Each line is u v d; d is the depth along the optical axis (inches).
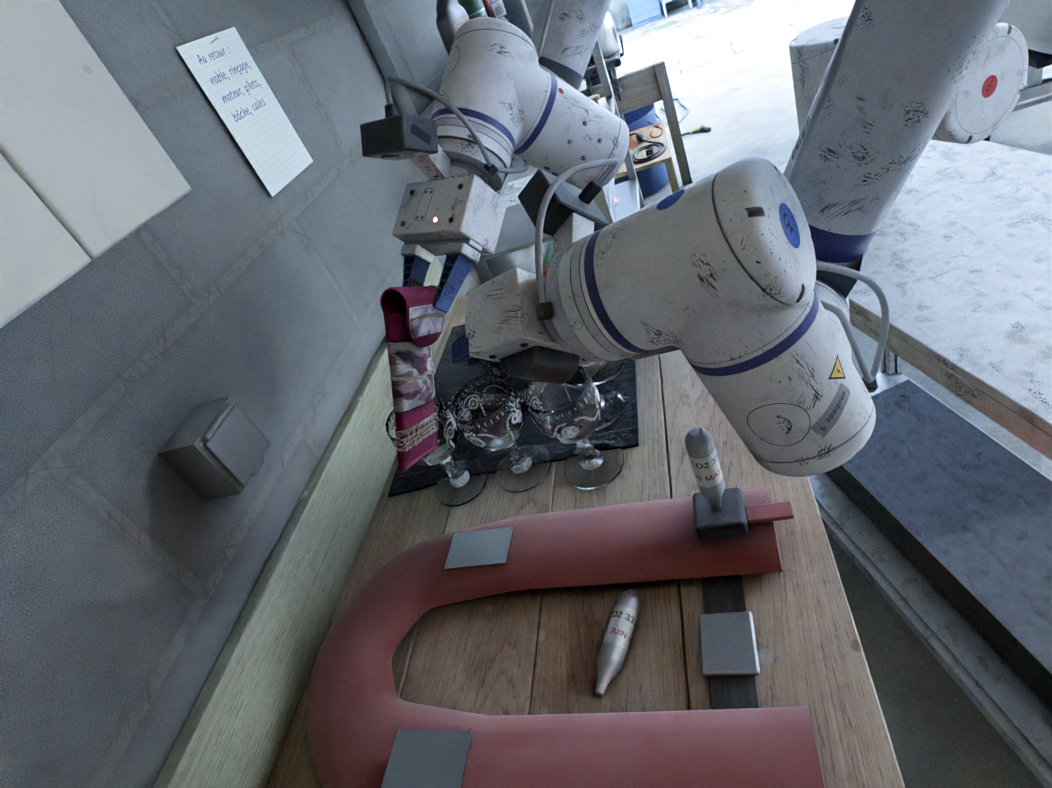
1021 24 80.01
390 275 45.50
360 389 37.76
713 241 14.06
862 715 18.77
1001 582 42.60
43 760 18.04
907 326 31.83
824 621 21.42
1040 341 27.83
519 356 19.60
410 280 26.22
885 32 14.53
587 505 29.84
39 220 11.52
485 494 33.20
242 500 27.72
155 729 21.54
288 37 39.32
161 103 28.10
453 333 49.01
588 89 128.21
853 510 55.71
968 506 47.78
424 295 24.43
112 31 26.25
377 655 25.90
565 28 30.43
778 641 21.49
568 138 27.58
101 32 25.69
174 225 27.38
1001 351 28.26
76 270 12.05
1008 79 32.51
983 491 48.24
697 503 24.25
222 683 23.54
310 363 34.48
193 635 23.85
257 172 33.26
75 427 21.28
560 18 30.32
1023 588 41.74
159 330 25.47
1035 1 74.29
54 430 20.58
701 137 160.50
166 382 25.26
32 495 19.47
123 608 21.48
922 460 52.48
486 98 25.09
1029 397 25.81
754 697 20.16
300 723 26.25
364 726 23.15
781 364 15.67
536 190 19.60
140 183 13.93
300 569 28.92
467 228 24.33
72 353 21.74
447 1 56.27
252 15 36.14
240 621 25.69
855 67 15.42
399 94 52.40
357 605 28.19
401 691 25.80
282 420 31.34
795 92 41.96
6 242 10.86
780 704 19.90
